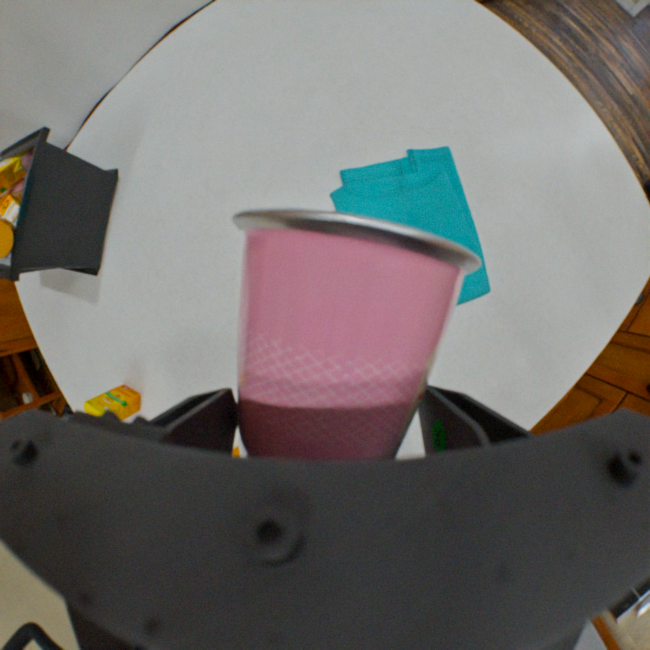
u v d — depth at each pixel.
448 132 0.315
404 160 0.327
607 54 0.702
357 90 0.318
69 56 0.196
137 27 0.253
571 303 0.327
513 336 0.346
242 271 0.070
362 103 0.321
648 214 0.273
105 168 0.372
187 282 0.382
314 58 0.314
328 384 0.059
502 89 0.288
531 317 0.339
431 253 0.050
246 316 0.068
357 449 0.066
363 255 0.051
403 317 0.056
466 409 0.075
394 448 0.075
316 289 0.054
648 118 0.756
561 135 0.286
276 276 0.057
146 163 0.363
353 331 0.055
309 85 0.323
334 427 0.062
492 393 0.360
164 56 0.328
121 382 0.423
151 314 0.396
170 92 0.340
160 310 0.393
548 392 0.350
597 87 0.833
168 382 0.410
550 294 0.331
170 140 0.354
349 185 0.331
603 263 0.309
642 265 0.293
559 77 0.259
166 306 0.391
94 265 0.373
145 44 0.306
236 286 0.376
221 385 0.399
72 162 0.253
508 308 0.342
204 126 0.346
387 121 0.323
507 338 0.348
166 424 0.073
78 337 0.425
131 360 0.413
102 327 0.413
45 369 1.314
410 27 0.284
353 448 0.065
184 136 0.351
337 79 0.318
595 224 0.302
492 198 0.323
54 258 0.279
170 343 0.399
